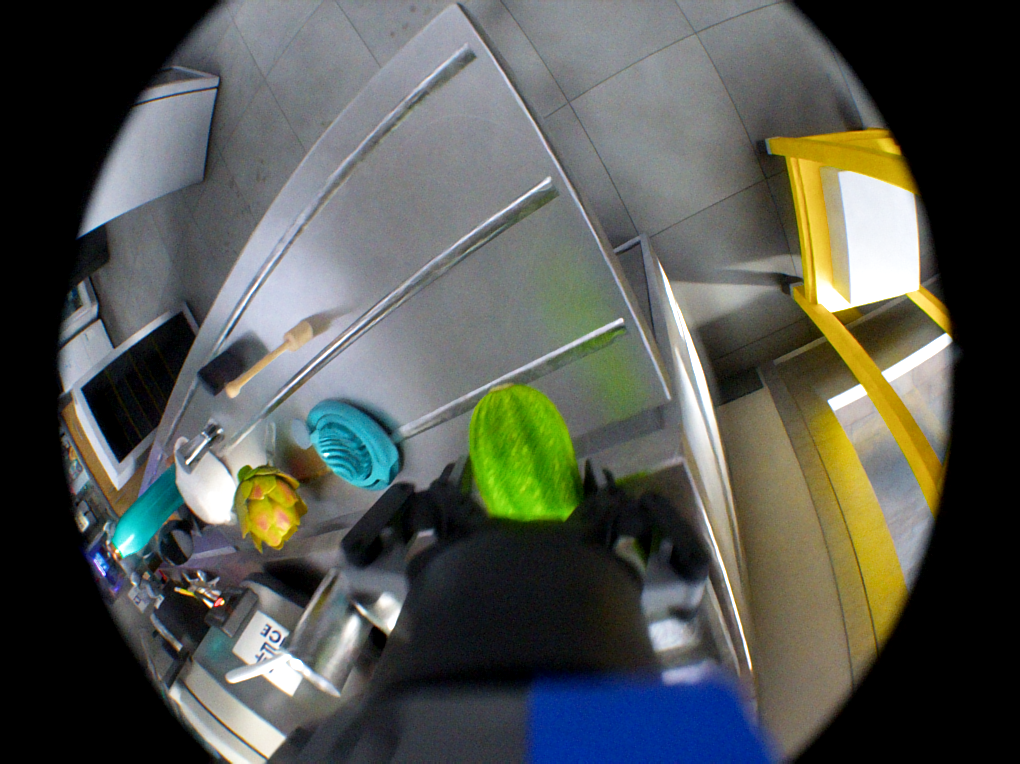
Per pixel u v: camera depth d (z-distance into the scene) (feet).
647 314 1.734
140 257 5.582
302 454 1.573
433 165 0.863
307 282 1.129
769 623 1.730
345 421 1.278
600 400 1.040
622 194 3.208
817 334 3.162
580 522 0.467
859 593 1.401
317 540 1.755
